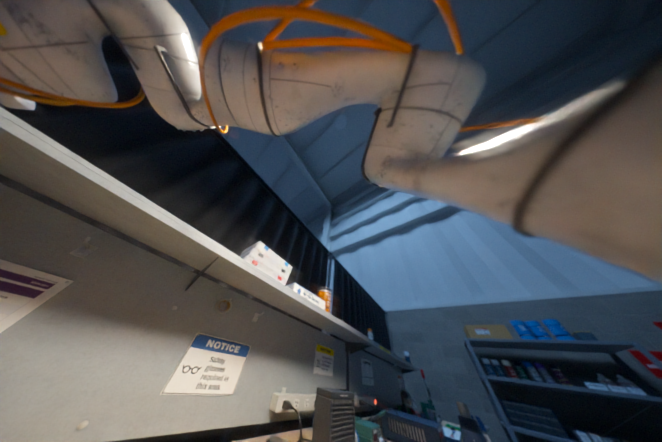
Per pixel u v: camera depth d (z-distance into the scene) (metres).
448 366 2.285
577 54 4.143
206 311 0.517
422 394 2.292
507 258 2.632
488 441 1.181
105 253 0.384
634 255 0.053
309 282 1.386
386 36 0.101
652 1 3.159
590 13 3.759
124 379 0.349
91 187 0.297
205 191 0.818
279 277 0.568
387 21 4.274
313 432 0.461
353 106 5.732
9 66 0.116
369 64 0.125
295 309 0.734
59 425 0.280
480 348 2.185
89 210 0.360
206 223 0.767
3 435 0.244
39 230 0.323
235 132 7.041
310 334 0.893
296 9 0.087
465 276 2.886
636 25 3.493
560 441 1.308
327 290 0.908
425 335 2.674
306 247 1.520
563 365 1.722
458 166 0.094
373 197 6.685
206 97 0.149
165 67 0.147
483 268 2.799
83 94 0.143
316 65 0.131
